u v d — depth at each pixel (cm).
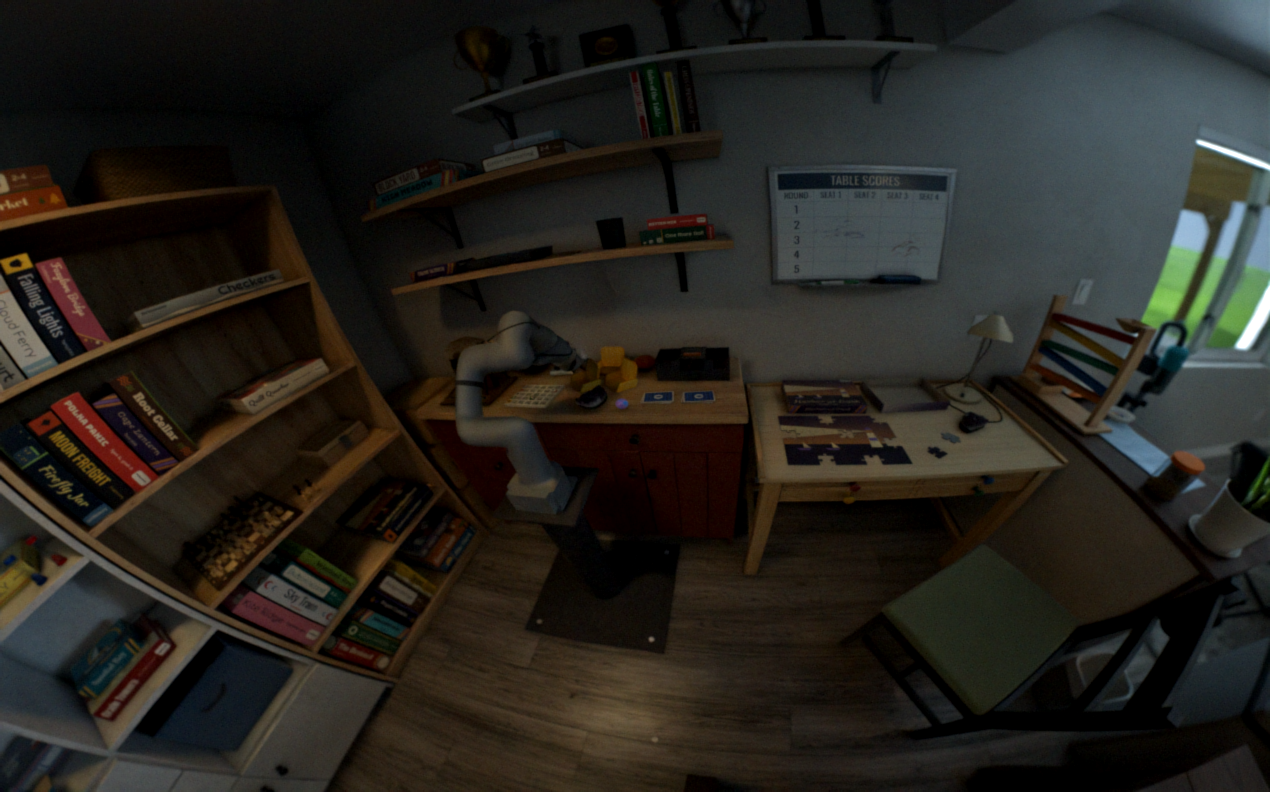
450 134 87.6
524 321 73.2
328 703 60.0
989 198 69.2
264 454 88.5
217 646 54.3
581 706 81.1
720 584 120.1
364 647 81.5
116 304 46.2
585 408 101.5
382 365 143.0
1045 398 79.5
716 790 42.8
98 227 31.9
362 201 106.3
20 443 19.3
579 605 117.7
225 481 74.6
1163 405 83.3
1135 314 70.2
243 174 72.5
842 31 51.8
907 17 44.1
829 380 114.6
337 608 78.8
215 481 71.6
